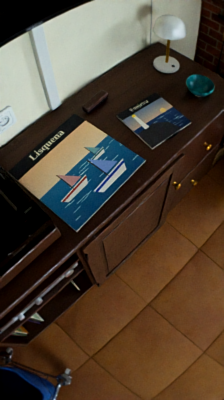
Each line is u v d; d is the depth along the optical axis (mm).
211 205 1759
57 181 985
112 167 999
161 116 1086
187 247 1656
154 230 1539
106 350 1431
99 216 933
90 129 1071
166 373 1356
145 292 1560
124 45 1183
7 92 926
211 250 1640
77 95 1157
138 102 1119
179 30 999
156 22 1014
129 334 1465
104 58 1156
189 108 1108
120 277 1602
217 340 1416
